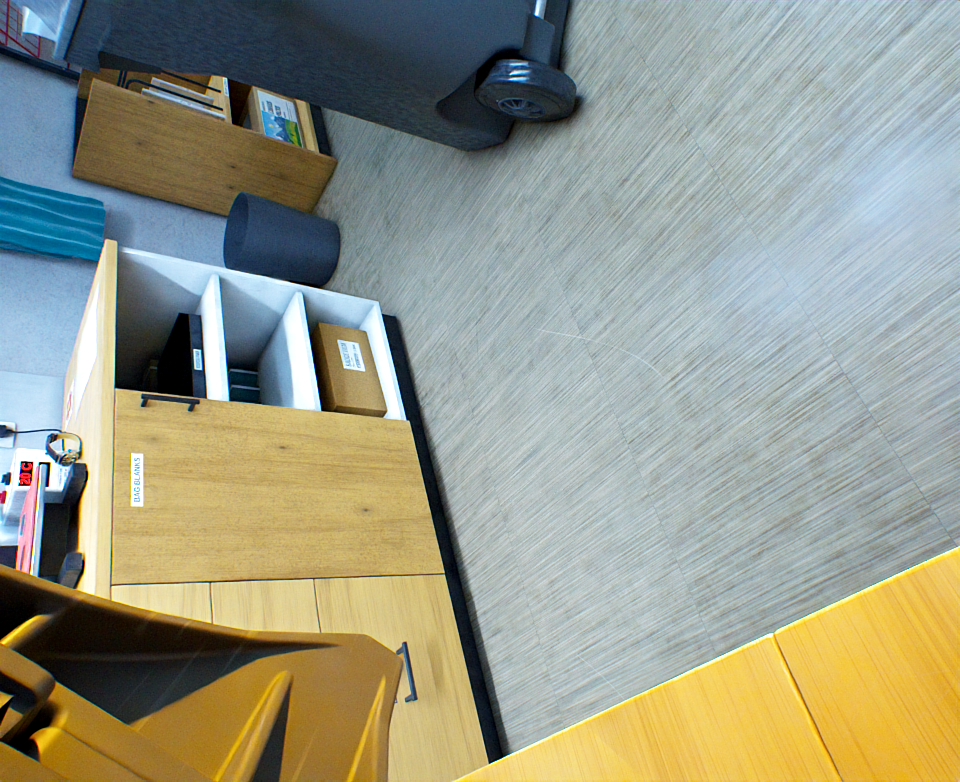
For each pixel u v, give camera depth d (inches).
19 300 95.27
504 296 77.77
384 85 67.40
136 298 82.84
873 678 9.18
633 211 63.53
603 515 61.95
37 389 88.88
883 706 9.06
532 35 68.66
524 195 77.06
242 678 5.51
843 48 49.26
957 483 40.41
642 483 58.85
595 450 63.67
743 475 51.41
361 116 77.96
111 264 74.43
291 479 70.68
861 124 47.52
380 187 106.62
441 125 77.25
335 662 6.30
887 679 9.05
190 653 5.38
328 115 127.55
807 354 48.60
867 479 44.39
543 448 69.42
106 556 57.62
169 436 66.43
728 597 51.21
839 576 45.05
